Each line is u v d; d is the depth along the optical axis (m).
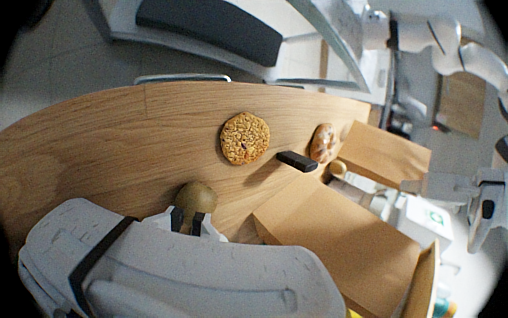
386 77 1.050
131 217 0.081
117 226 0.064
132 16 0.390
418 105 1.158
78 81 0.400
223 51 0.762
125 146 0.111
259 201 0.264
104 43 0.426
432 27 0.175
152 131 0.125
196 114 0.149
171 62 0.726
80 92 0.431
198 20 0.531
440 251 0.349
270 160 0.246
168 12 0.433
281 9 1.011
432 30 0.181
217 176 0.191
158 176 0.142
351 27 0.331
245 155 0.196
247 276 0.067
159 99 0.120
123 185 0.118
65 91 0.357
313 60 1.487
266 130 0.206
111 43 0.451
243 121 0.178
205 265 0.068
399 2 0.630
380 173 0.348
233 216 0.234
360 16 0.356
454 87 0.609
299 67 1.388
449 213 0.598
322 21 0.268
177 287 0.051
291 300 0.057
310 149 0.309
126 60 0.555
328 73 1.522
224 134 0.170
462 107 0.583
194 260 0.069
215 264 0.071
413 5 0.533
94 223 0.057
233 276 0.065
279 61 1.032
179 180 0.159
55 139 0.059
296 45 1.265
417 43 0.263
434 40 0.196
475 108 0.445
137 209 0.133
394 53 0.923
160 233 0.079
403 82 1.236
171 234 0.083
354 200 0.361
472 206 0.070
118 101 0.096
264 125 0.200
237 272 0.069
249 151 0.197
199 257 0.072
